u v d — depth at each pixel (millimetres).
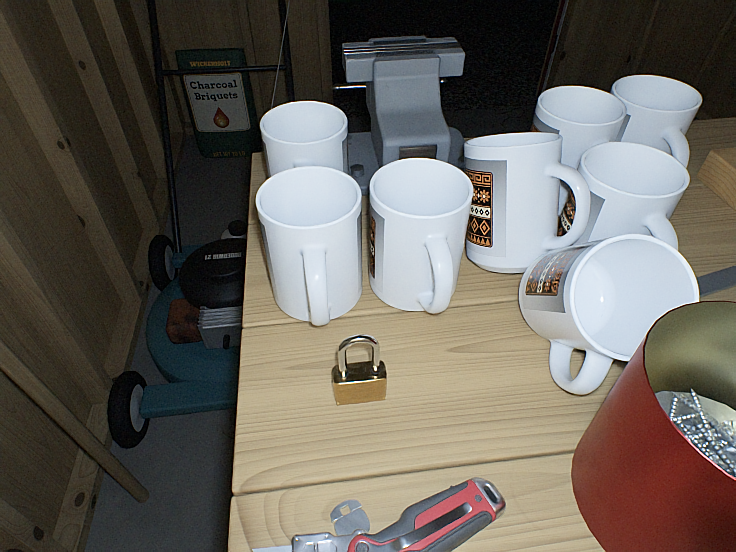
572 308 339
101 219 1388
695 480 243
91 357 1249
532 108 2622
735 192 578
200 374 1304
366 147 659
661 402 339
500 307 480
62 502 1180
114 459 1079
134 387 1269
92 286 1422
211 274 1267
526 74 2912
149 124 1942
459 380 422
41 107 1159
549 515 346
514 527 340
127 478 1130
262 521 344
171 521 1185
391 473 371
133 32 1992
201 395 1266
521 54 3115
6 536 905
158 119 2204
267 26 2196
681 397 329
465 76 2897
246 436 387
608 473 304
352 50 605
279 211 451
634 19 2385
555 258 396
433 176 454
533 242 455
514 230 451
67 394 1239
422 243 405
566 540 335
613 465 298
